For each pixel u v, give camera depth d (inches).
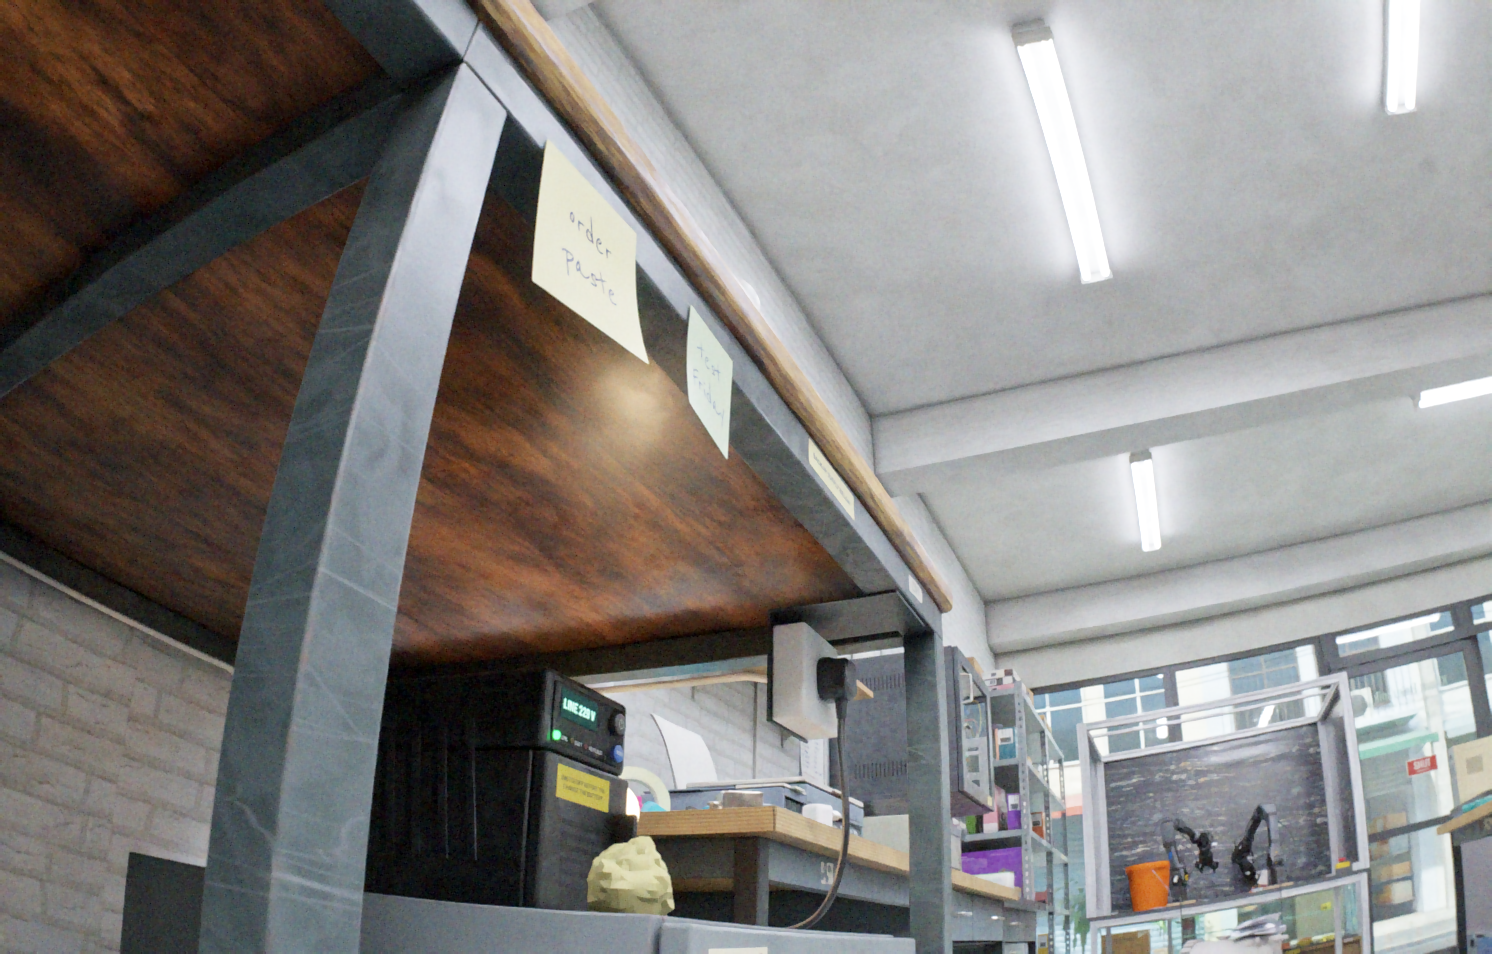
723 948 17.14
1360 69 96.45
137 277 17.54
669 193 18.64
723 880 63.95
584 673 40.32
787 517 29.48
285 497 10.20
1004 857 162.91
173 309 20.55
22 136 15.03
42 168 15.93
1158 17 96.16
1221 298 141.03
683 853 43.22
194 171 16.61
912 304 147.97
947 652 123.39
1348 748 148.51
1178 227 127.88
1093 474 193.34
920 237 134.43
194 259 17.17
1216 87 104.13
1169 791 194.48
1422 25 87.52
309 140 14.72
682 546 31.49
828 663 32.13
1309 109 104.29
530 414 24.68
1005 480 196.58
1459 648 194.58
